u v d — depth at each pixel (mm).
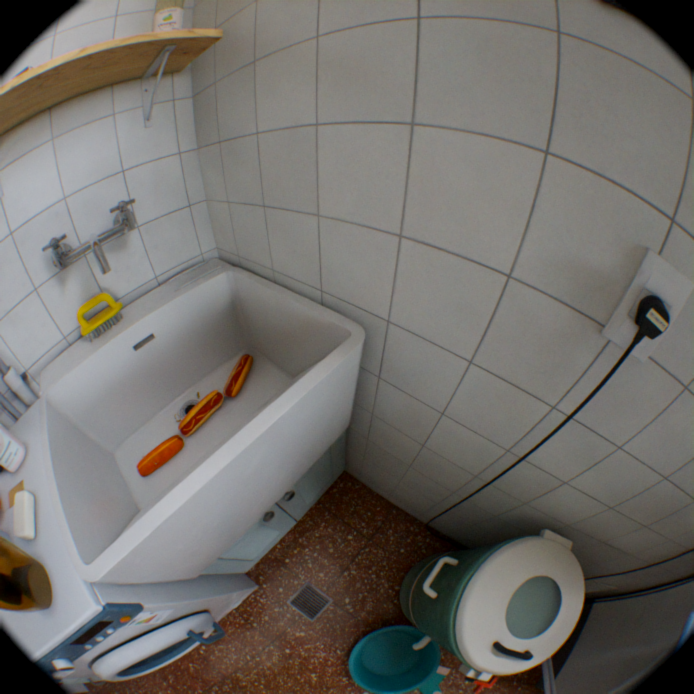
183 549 264
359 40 162
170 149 406
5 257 184
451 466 559
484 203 232
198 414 560
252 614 620
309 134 297
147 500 420
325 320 473
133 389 500
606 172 125
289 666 464
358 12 127
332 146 293
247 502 368
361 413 679
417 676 399
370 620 636
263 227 489
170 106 330
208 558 345
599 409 252
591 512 330
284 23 165
